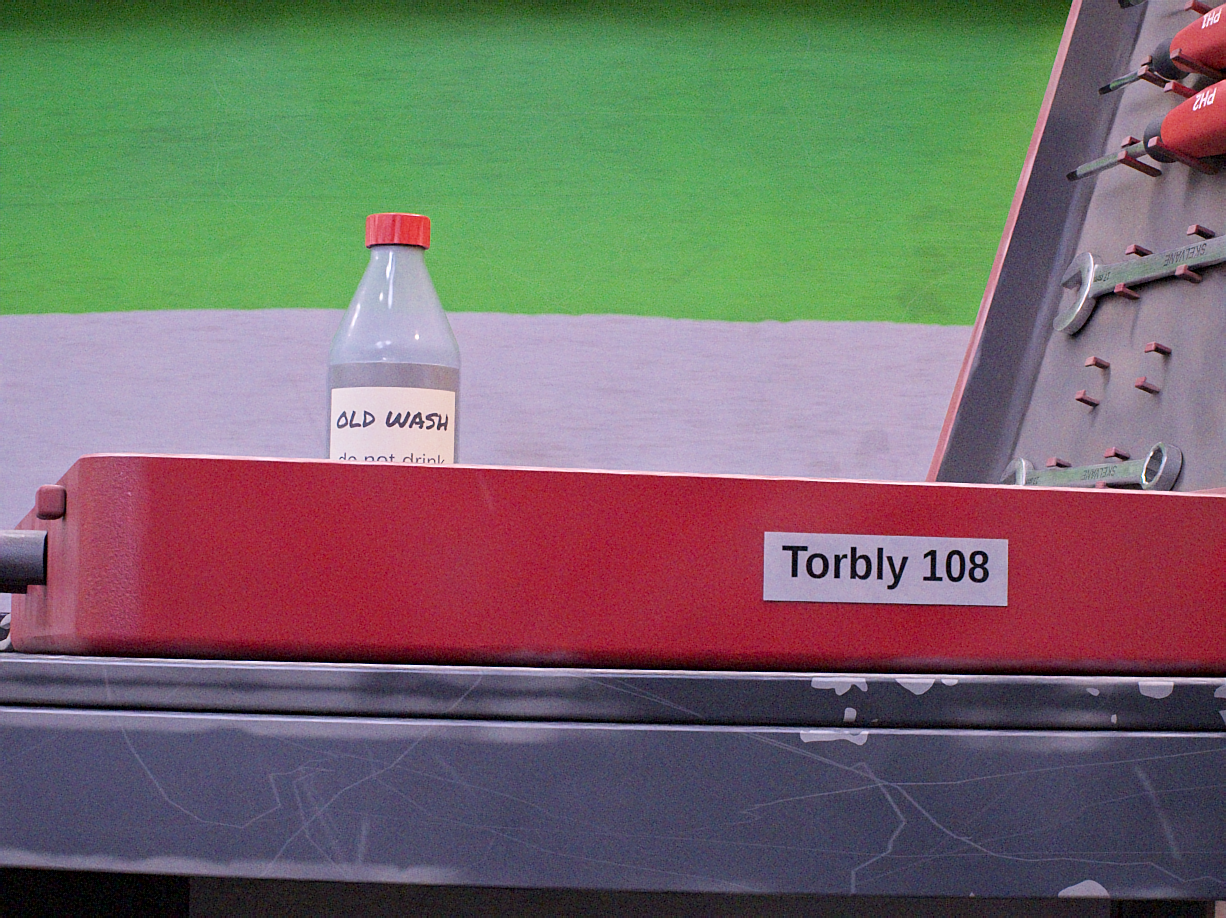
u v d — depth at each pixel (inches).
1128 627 30.12
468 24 60.65
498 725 25.63
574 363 59.96
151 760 25.95
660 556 28.88
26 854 26.03
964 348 59.09
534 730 25.58
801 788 25.29
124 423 60.95
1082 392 45.75
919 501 29.60
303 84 60.97
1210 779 24.90
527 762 25.57
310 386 60.55
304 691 25.83
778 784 25.32
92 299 61.20
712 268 59.76
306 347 60.61
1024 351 49.44
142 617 27.58
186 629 27.67
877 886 25.17
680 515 28.96
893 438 59.14
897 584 29.48
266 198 60.90
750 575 29.11
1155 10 49.46
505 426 60.04
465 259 60.35
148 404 60.92
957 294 59.17
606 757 25.50
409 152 60.62
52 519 30.48
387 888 59.73
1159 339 44.24
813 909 58.74
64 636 29.85
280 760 25.82
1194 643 30.31
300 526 28.00
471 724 25.66
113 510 27.67
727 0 60.07
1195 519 30.38
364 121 60.77
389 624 28.17
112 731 26.01
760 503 29.17
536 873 25.51
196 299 60.94
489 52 60.56
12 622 43.87
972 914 58.37
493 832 25.57
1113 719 25.02
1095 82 50.08
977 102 59.36
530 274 60.18
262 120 61.02
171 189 61.15
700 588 28.97
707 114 59.97
